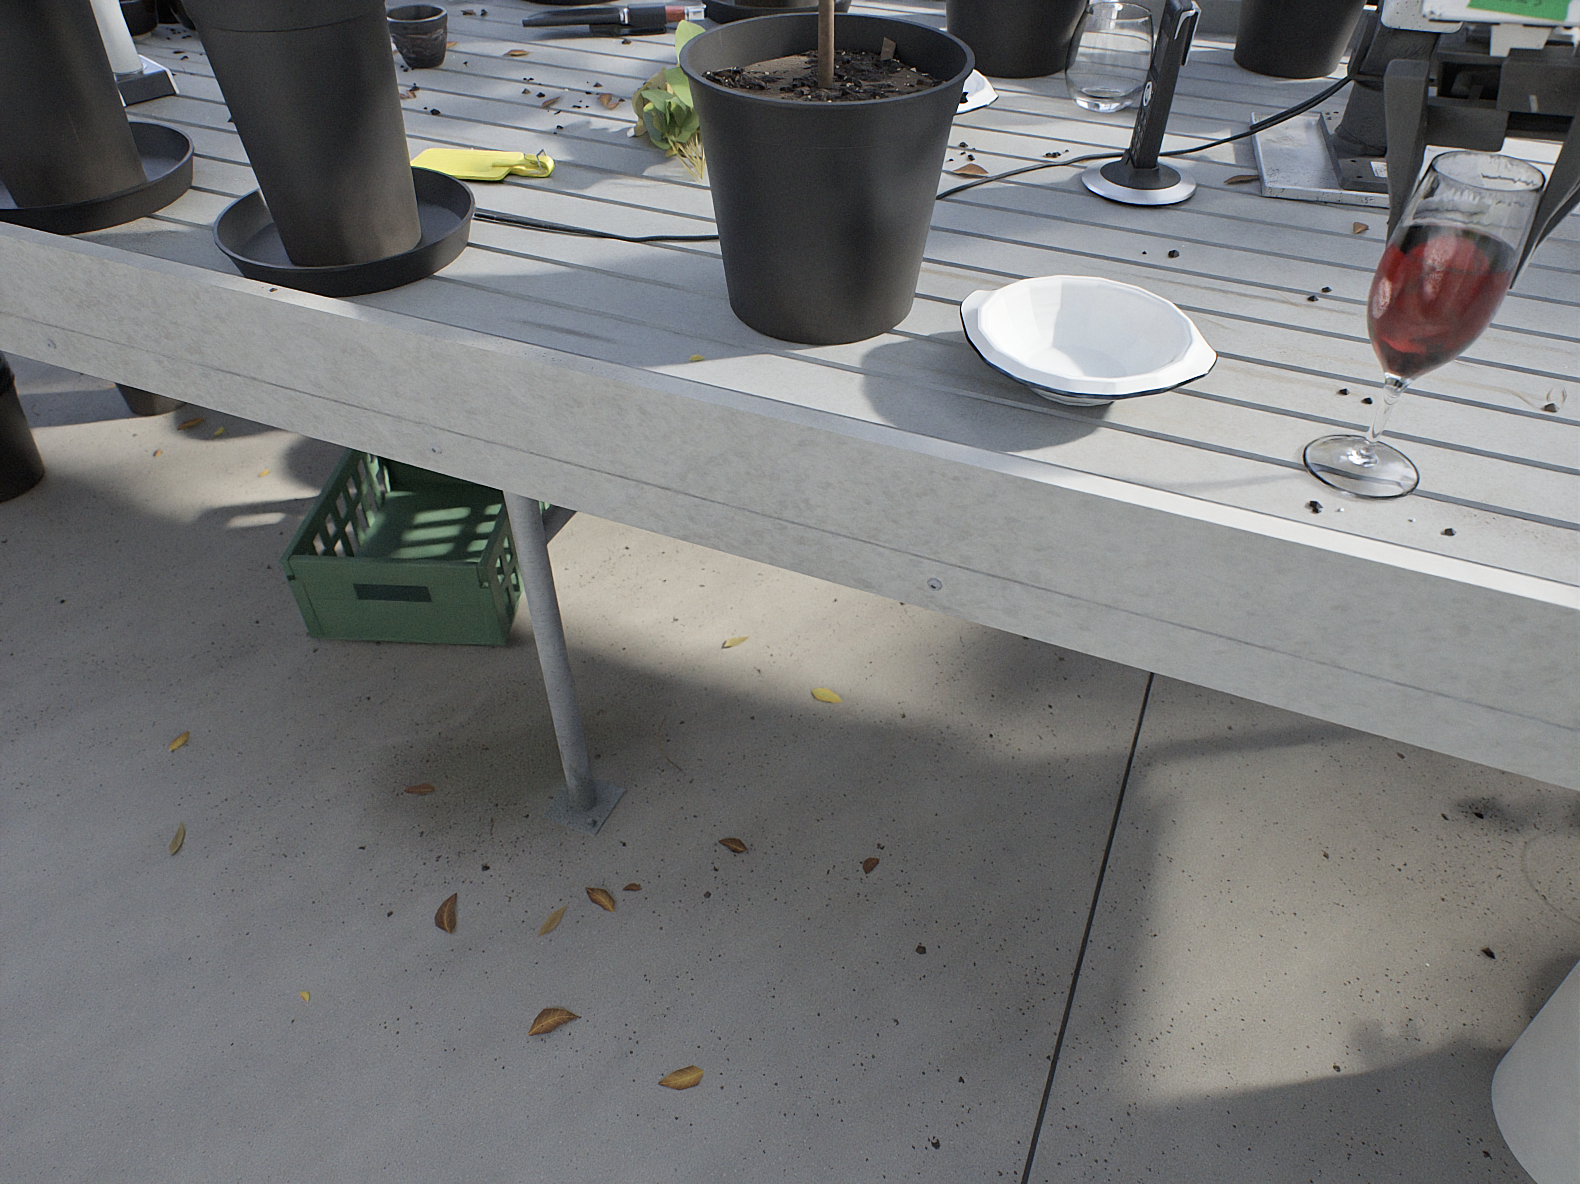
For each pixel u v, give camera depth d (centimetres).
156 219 103.5
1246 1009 125.2
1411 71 59.6
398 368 81.1
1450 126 65.0
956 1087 118.7
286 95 83.3
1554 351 85.1
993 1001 125.9
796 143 73.2
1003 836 142.6
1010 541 68.8
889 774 150.0
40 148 98.2
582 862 139.6
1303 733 155.4
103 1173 112.2
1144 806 146.1
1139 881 137.6
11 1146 114.1
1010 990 126.9
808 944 131.2
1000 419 78.1
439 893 136.3
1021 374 75.0
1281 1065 120.5
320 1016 124.6
